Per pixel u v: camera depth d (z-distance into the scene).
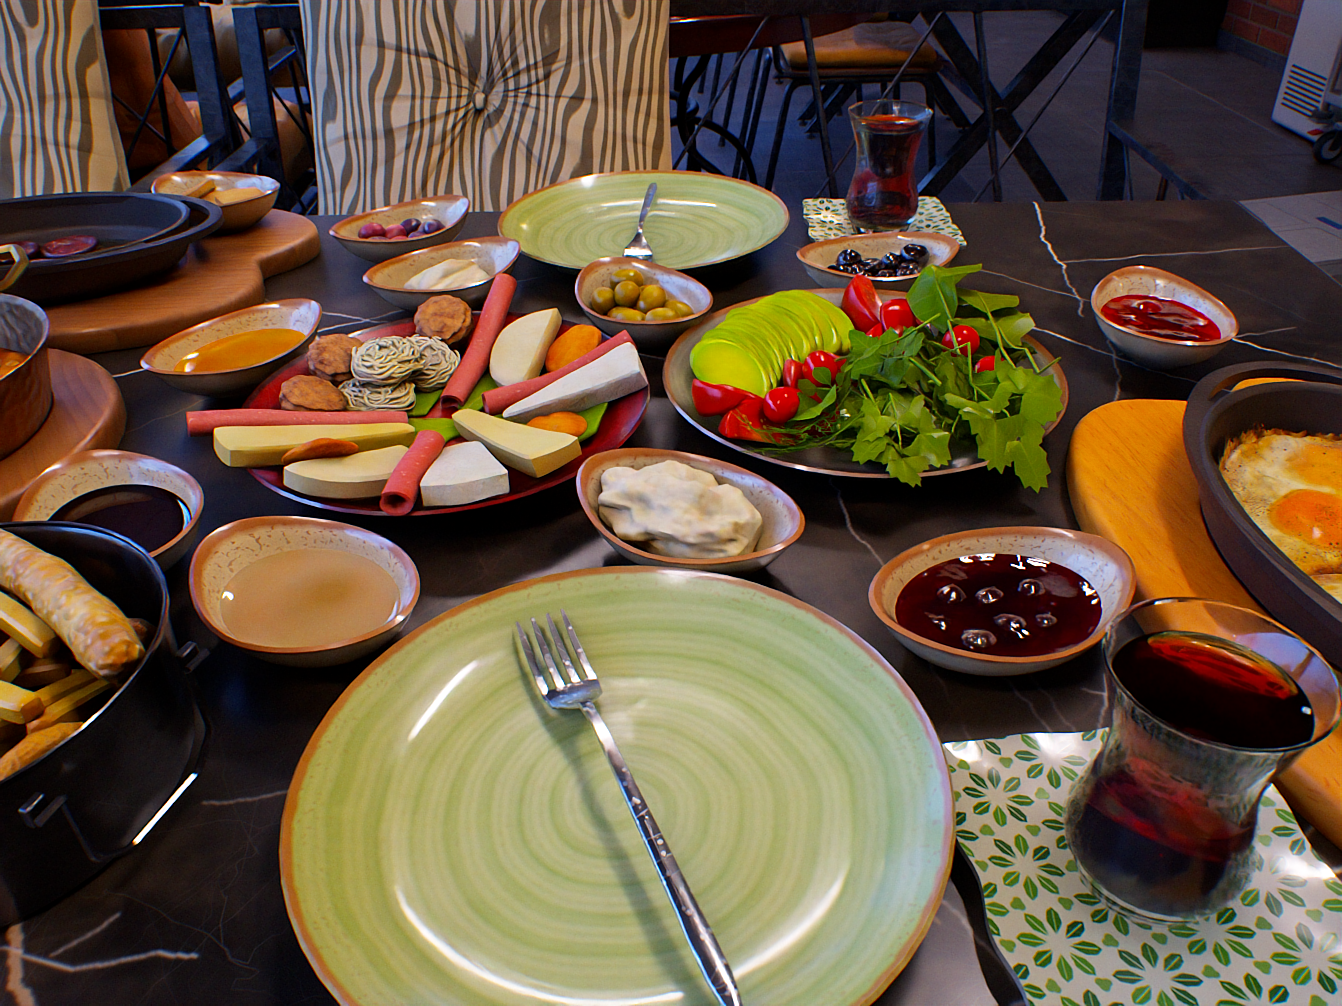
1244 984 0.314
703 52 1.638
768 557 0.457
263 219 0.866
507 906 0.345
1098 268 0.788
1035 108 3.939
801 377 0.614
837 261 0.750
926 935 0.340
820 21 1.719
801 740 0.401
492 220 0.906
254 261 0.792
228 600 0.459
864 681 0.407
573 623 0.449
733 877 0.352
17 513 0.497
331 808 0.365
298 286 0.798
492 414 0.607
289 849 0.343
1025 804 0.374
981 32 1.483
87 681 0.386
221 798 0.394
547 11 1.340
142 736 0.368
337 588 0.465
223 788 0.398
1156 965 0.321
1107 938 0.330
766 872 0.353
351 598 0.459
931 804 0.355
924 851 0.341
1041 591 0.448
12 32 1.396
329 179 1.418
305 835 0.351
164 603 0.386
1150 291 0.694
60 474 0.526
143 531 0.505
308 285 0.799
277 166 1.571
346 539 0.484
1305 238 2.692
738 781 0.386
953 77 2.876
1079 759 0.387
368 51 1.353
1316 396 0.522
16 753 0.336
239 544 0.478
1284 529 0.471
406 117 1.370
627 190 0.914
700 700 0.420
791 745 0.400
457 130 1.383
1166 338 0.644
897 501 0.543
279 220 0.863
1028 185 3.209
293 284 0.801
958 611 0.440
